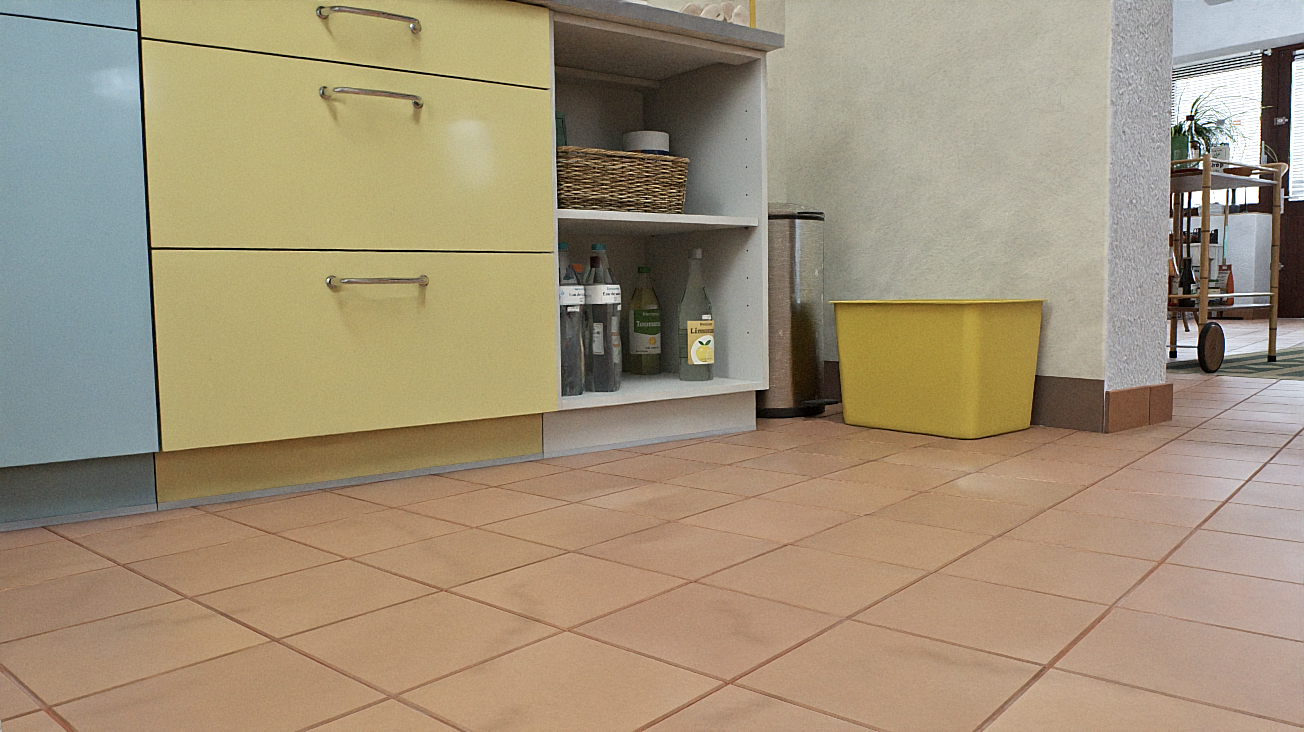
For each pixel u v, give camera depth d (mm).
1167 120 2210
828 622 944
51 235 1316
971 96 2324
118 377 1376
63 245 1325
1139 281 2166
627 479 1675
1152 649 857
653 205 2055
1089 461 1774
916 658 848
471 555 1205
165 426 1418
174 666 851
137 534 1330
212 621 969
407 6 1609
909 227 2498
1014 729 708
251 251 1479
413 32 1617
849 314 2241
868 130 2588
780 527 1323
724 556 1184
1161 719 718
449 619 969
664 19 1905
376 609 1003
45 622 968
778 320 2411
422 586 1080
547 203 1795
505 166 1738
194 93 1417
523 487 1619
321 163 1537
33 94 1293
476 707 761
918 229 2476
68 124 1321
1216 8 8310
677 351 2435
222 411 1466
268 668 845
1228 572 1081
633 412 2023
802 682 801
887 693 776
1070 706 745
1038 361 2223
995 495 1501
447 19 1654
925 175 2448
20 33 1280
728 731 714
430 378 1671
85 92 1331
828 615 965
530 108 1762
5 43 1270
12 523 1358
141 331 1391
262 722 738
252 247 1480
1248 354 4265
